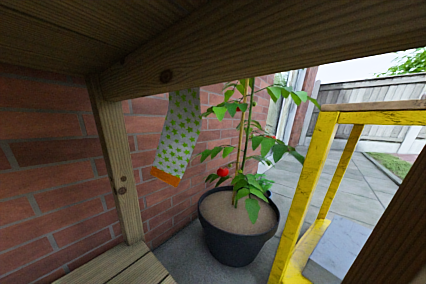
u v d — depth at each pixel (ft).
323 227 1.967
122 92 0.668
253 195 2.258
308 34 0.205
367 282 0.246
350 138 1.742
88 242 1.296
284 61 0.239
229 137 2.767
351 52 0.202
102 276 1.045
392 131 8.172
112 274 1.060
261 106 3.603
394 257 0.205
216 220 1.662
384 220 0.256
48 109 0.911
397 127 8.006
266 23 0.235
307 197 0.939
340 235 1.520
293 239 1.073
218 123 2.369
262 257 1.892
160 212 1.881
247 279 1.625
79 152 1.084
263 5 0.232
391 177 4.744
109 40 0.461
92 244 1.327
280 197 3.408
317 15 0.195
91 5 0.318
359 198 3.466
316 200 3.323
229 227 1.559
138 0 0.301
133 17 0.352
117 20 0.365
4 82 0.767
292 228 1.064
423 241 0.169
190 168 2.117
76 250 1.238
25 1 0.312
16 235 0.944
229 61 0.292
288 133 8.405
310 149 0.875
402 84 7.555
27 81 0.823
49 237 1.076
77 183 1.123
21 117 0.839
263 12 0.234
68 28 0.404
